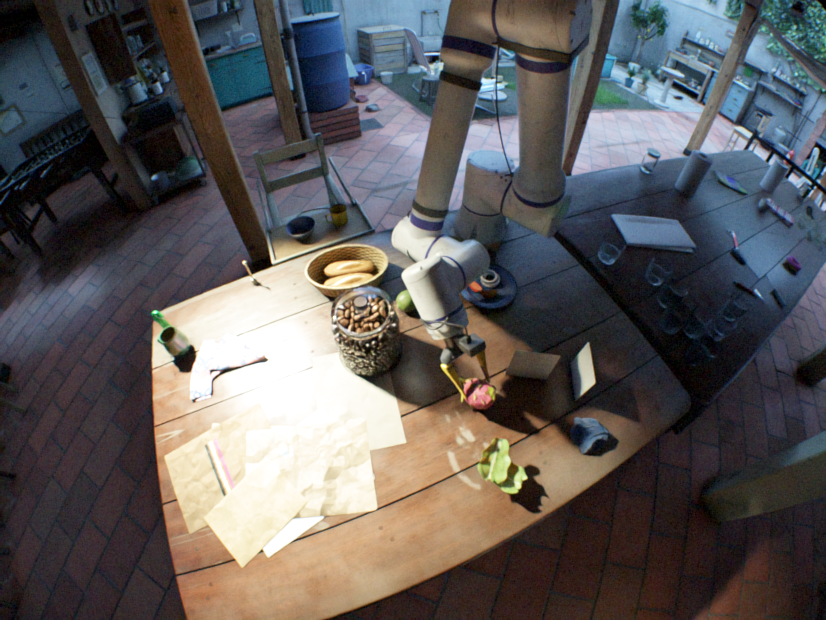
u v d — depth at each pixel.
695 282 1.094
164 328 0.919
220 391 0.906
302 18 2.319
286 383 0.920
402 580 0.640
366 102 3.984
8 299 2.255
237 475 0.769
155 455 1.518
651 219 1.279
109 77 2.055
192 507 0.717
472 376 0.923
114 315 2.069
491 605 1.152
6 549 1.041
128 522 1.298
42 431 1.533
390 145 3.212
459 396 0.892
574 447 0.797
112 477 1.424
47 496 1.304
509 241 1.229
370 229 1.289
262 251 2.142
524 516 0.710
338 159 3.078
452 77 0.579
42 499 1.287
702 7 4.104
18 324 2.060
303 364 0.955
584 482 0.744
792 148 3.941
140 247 2.491
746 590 0.977
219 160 1.560
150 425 1.610
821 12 2.052
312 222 1.296
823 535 0.999
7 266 2.394
